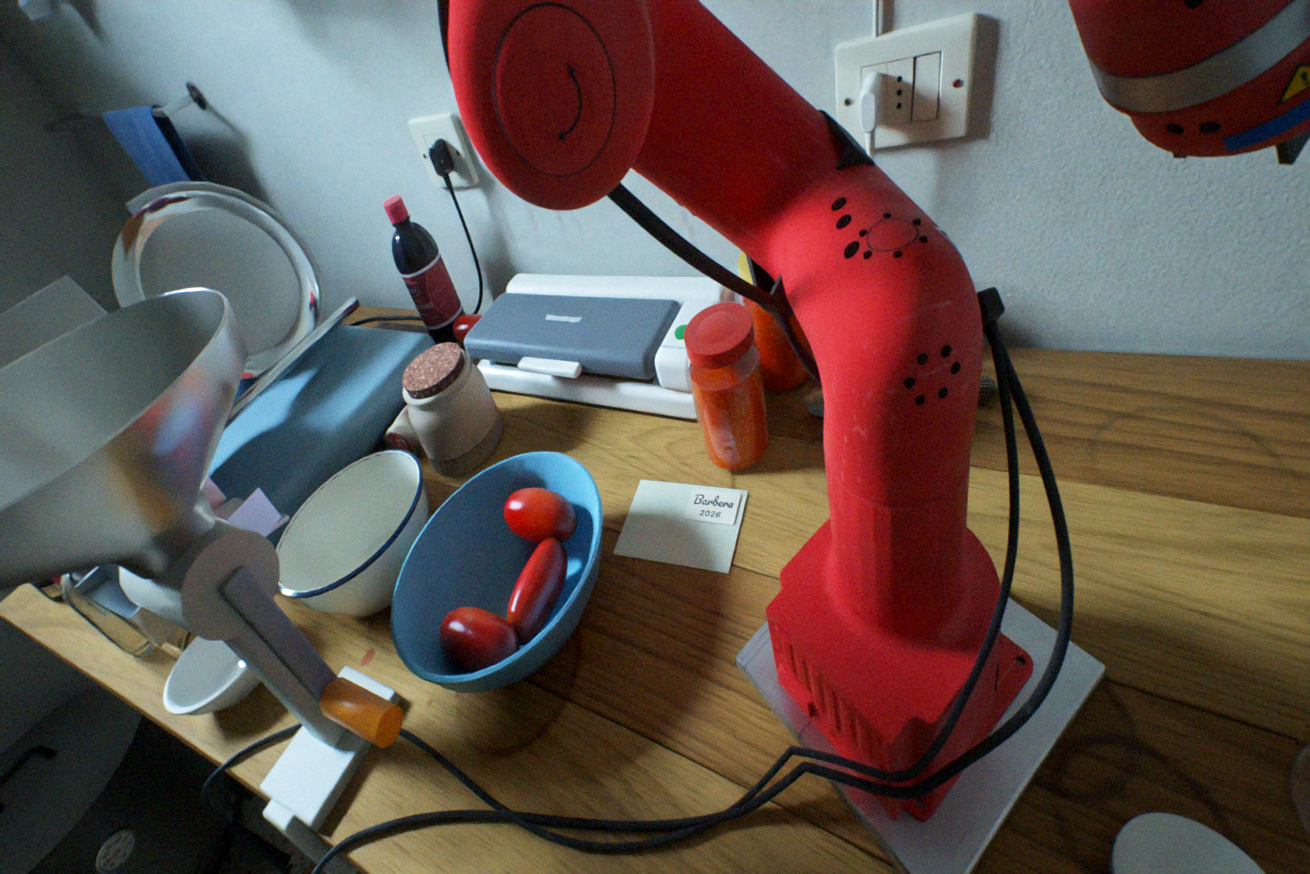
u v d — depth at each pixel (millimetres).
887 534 347
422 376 751
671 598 572
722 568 575
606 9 204
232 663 685
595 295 832
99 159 1420
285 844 1579
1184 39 250
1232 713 409
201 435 376
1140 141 530
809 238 338
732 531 599
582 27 202
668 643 543
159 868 1306
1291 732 398
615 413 775
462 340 967
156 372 470
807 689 430
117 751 1255
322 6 874
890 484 326
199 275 868
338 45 899
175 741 1378
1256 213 525
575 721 523
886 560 358
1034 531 516
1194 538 482
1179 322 588
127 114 1129
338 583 603
